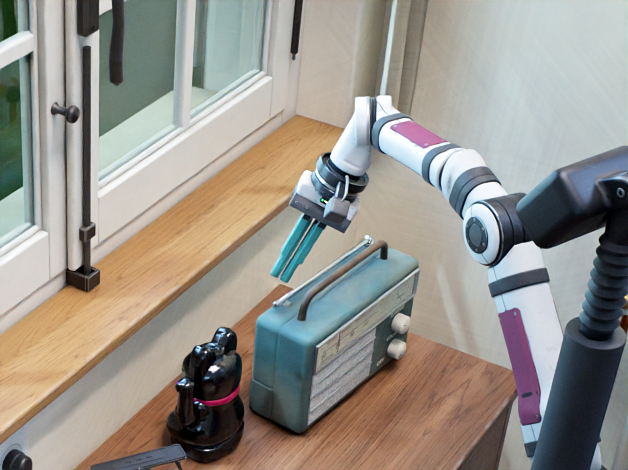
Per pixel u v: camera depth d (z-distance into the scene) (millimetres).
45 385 1781
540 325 1425
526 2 2187
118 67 1739
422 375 2121
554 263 2377
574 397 1225
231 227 2107
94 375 1931
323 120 2405
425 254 2529
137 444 1986
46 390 1772
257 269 2275
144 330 2011
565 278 2378
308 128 2380
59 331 1881
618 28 2118
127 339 1901
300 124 2393
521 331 1432
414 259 2070
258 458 1960
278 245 2313
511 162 2335
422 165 1547
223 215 2137
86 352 1841
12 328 1886
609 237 1147
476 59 2285
